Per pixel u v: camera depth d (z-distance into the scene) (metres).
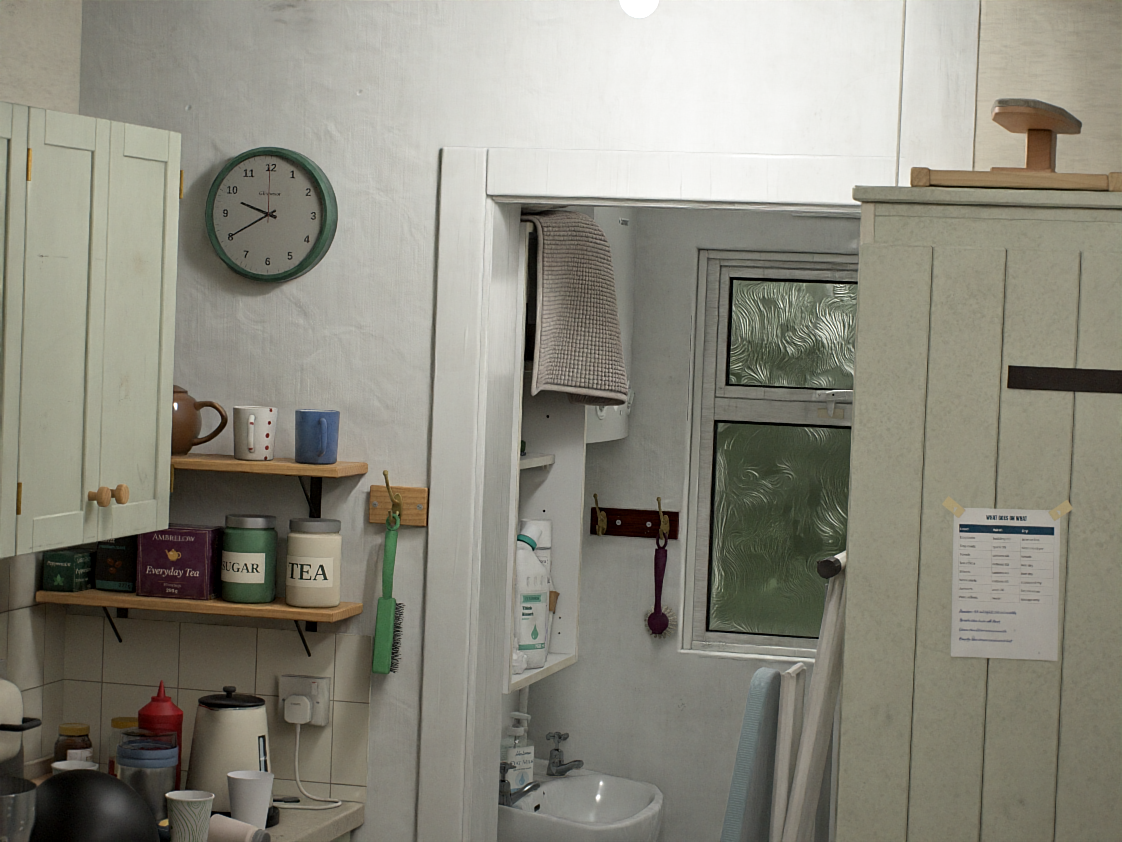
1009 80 4.394
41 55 4.991
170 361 4.774
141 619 5.150
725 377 6.223
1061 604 3.802
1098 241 3.795
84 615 5.180
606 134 4.895
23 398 4.223
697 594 6.245
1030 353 3.802
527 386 5.697
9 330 4.165
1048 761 3.813
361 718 5.043
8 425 4.177
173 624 5.133
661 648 6.236
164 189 4.726
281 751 5.086
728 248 6.171
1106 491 3.781
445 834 4.995
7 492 4.185
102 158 4.461
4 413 4.162
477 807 5.044
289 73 5.047
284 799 4.829
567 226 5.362
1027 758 3.820
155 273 4.710
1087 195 3.783
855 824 3.886
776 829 3.999
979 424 3.823
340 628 5.054
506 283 5.074
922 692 3.855
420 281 4.994
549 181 4.907
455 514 4.971
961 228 3.843
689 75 4.853
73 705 5.191
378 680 5.038
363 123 5.013
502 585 5.147
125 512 4.619
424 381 4.998
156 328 4.726
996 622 3.825
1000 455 3.817
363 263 5.021
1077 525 3.793
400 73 4.991
